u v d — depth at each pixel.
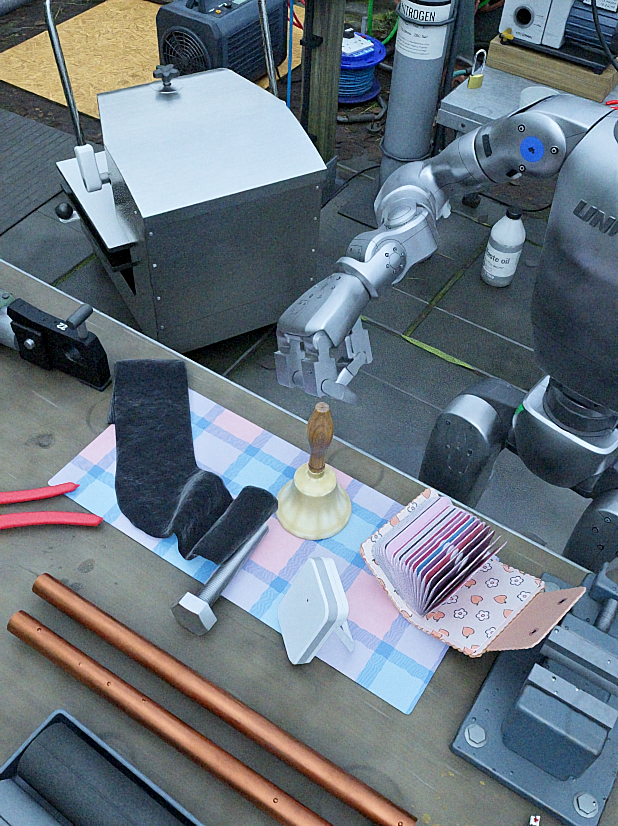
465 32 2.909
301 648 0.729
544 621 0.708
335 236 2.507
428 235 0.848
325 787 0.667
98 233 1.975
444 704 0.740
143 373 0.968
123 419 0.929
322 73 2.348
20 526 0.843
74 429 0.931
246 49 2.888
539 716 0.646
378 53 2.974
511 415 1.091
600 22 1.991
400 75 2.275
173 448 0.908
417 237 0.843
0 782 0.636
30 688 0.732
